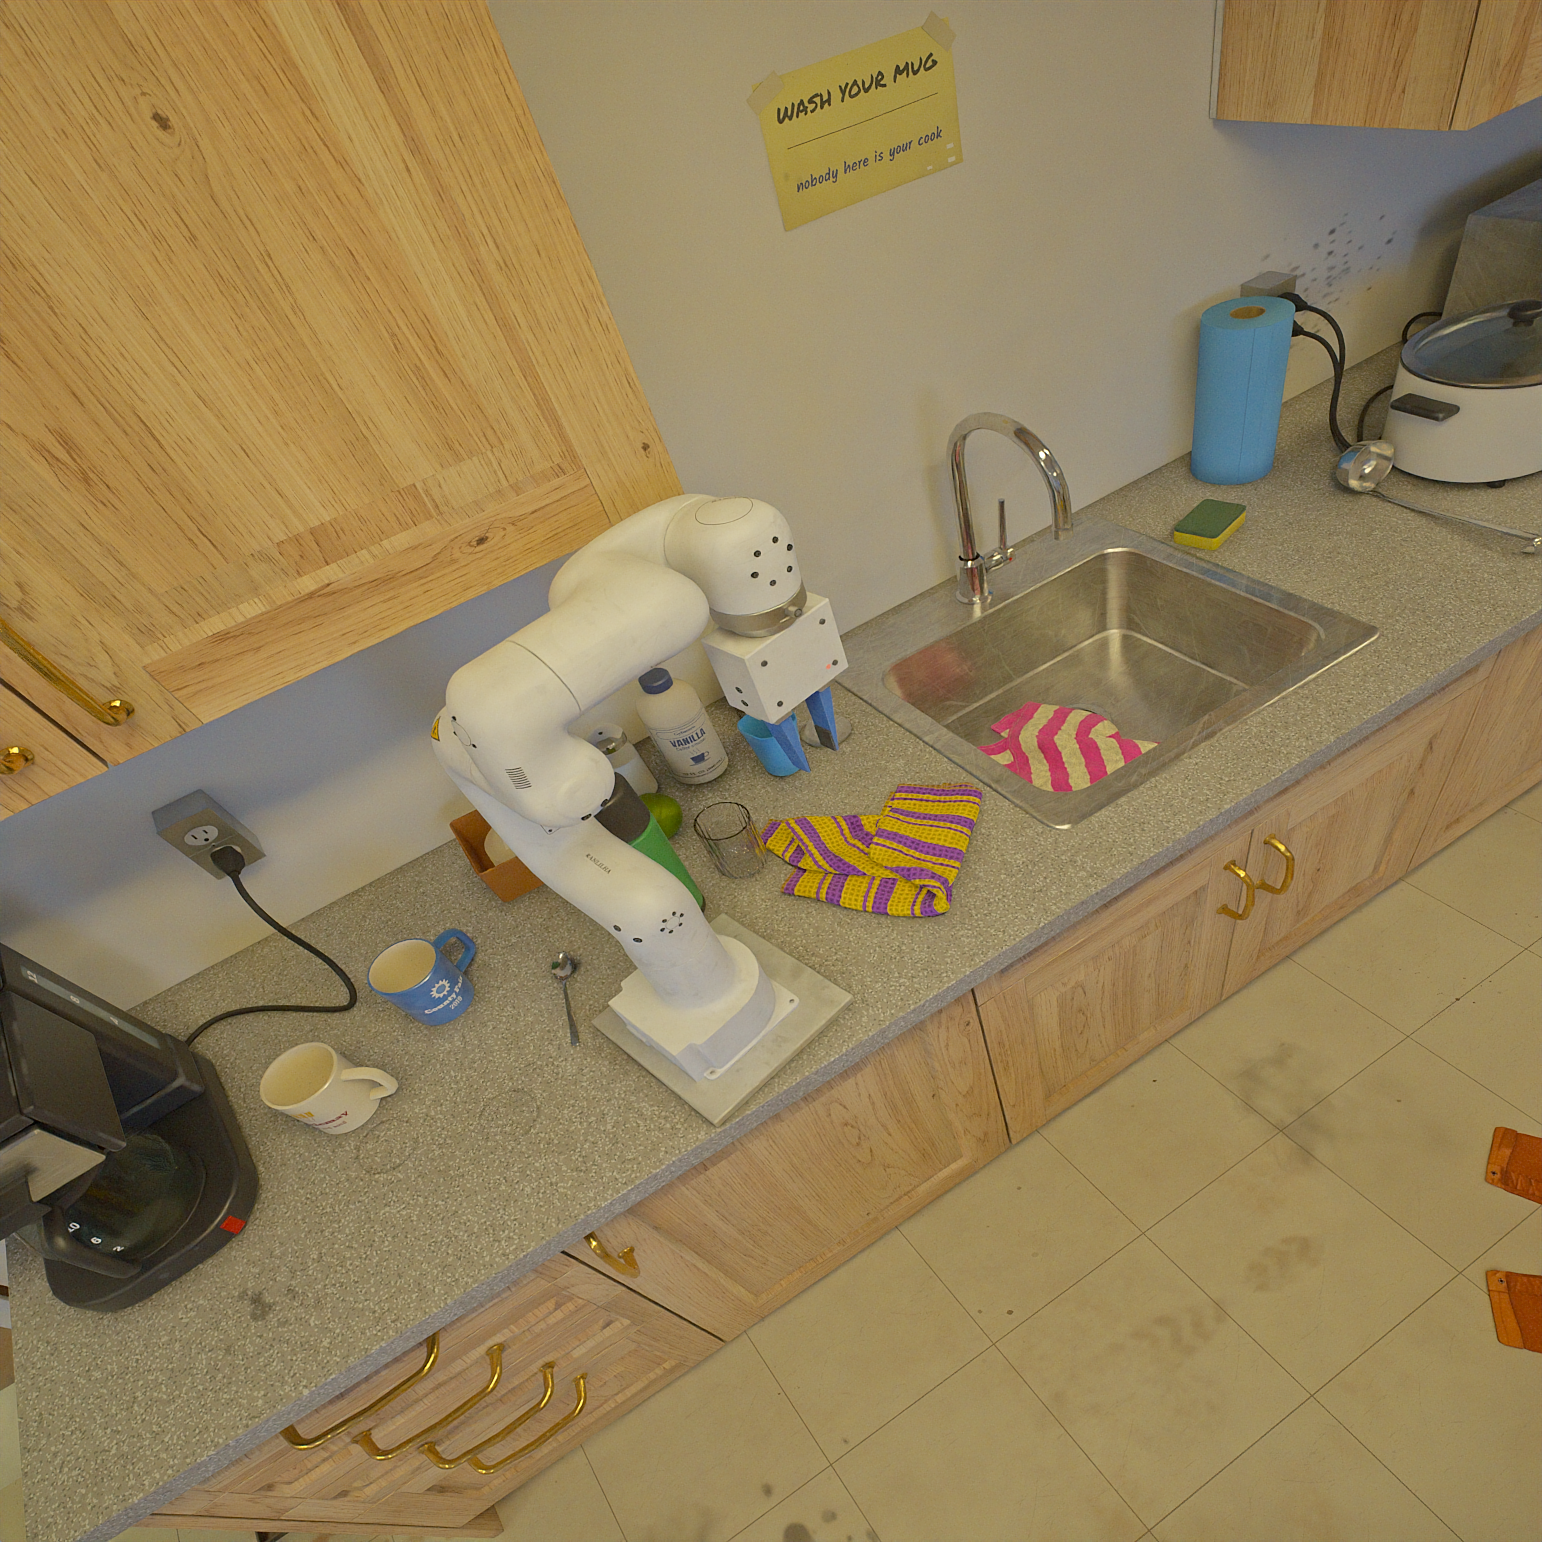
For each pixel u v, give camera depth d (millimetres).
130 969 1258
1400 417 1458
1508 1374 1412
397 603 791
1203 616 1488
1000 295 1301
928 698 1534
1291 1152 1681
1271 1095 1755
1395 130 1478
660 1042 985
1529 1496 1318
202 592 716
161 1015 1271
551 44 892
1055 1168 1745
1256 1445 1416
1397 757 1443
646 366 1118
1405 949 1893
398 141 616
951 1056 1283
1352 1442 1396
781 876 1215
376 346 673
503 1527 1540
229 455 668
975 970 1069
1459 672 1253
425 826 1356
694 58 956
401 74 591
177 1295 996
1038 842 1168
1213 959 1581
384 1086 1067
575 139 947
